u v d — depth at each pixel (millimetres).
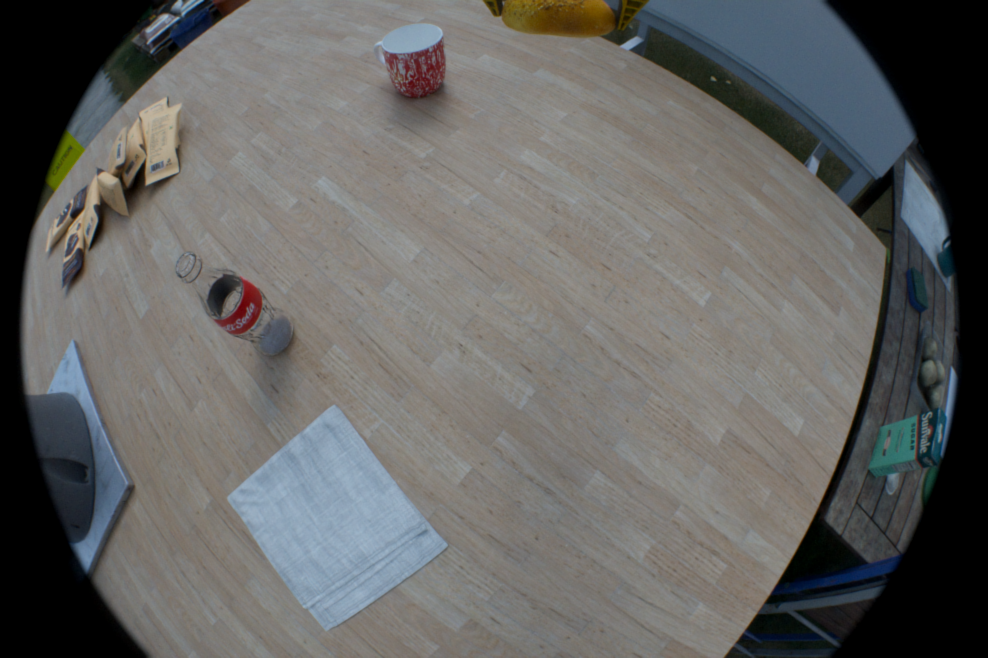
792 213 473
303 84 577
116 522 348
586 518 364
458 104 535
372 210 478
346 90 560
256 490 367
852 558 1002
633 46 1572
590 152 500
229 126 557
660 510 362
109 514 336
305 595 334
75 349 417
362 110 540
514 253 453
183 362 422
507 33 602
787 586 595
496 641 324
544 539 359
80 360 416
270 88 583
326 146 519
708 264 446
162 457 382
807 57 577
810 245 456
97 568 318
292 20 679
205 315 441
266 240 471
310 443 383
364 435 394
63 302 464
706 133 518
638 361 411
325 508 366
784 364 404
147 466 377
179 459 382
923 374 506
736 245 454
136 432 391
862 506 471
